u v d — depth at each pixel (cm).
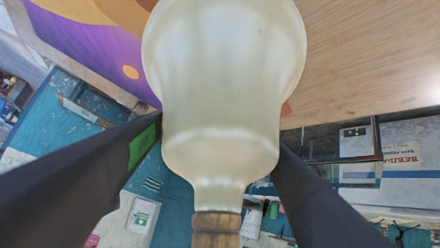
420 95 18.2
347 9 13.5
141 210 229.0
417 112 92.8
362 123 122.7
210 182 5.0
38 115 151.0
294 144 193.3
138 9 19.2
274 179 6.2
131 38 24.1
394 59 15.9
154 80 6.7
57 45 28.0
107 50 27.5
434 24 11.7
